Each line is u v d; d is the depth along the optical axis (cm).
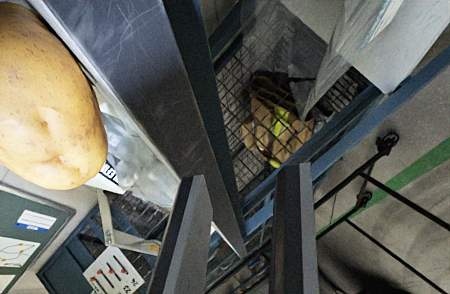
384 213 144.2
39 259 122.3
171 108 10.4
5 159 10.9
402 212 130.8
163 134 11.4
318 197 200.8
